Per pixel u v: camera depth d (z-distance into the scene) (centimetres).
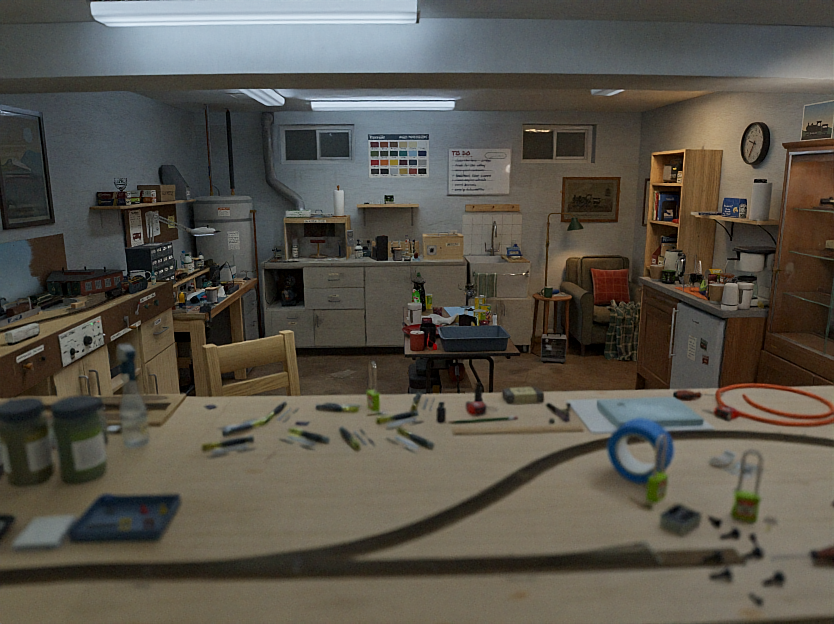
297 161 606.2
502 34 252.5
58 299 302.6
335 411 155.3
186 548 96.7
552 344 554.4
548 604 83.6
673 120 525.0
